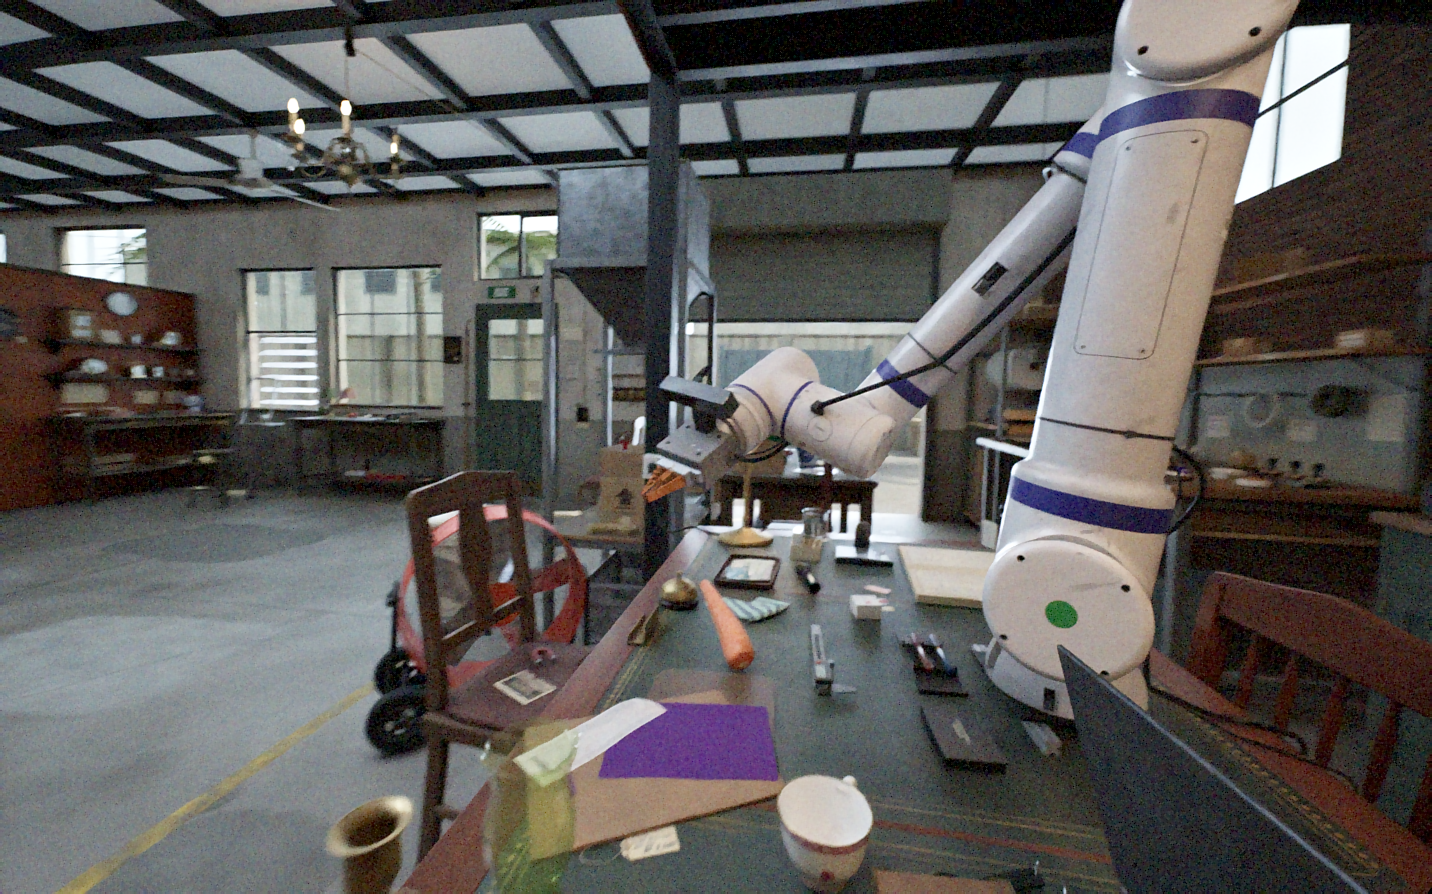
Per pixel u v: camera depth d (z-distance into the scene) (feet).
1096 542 1.881
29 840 4.810
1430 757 2.113
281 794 5.399
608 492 8.835
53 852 4.703
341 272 21.362
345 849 0.987
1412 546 5.164
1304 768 2.253
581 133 15.290
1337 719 2.519
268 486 21.482
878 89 12.093
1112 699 1.375
